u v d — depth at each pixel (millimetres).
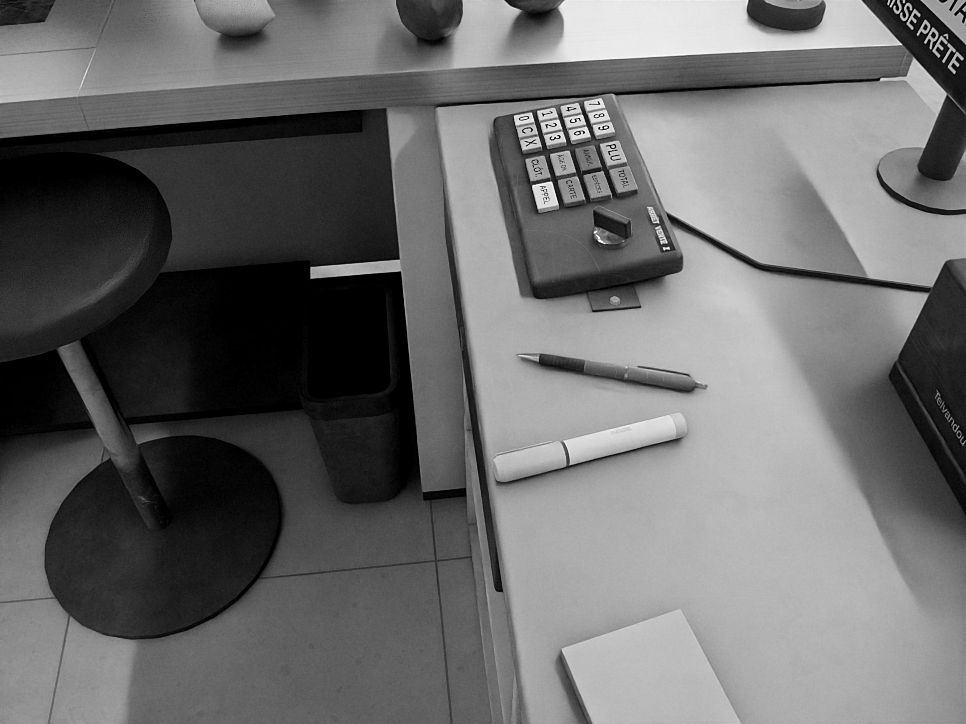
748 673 496
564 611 523
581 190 757
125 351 1630
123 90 859
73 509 1516
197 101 874
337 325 1535
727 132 872
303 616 1397
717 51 904
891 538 555
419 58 896
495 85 901
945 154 774
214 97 873
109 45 924
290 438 1642
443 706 1298
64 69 890
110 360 1614
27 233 999
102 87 864
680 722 467
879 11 737
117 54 910
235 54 906
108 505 1510
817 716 478
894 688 488
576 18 955
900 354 626
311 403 1310
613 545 554
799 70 927
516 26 942
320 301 1491
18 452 1621
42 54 913
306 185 1671
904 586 532
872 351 667
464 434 1339
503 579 549
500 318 693
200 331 1664
